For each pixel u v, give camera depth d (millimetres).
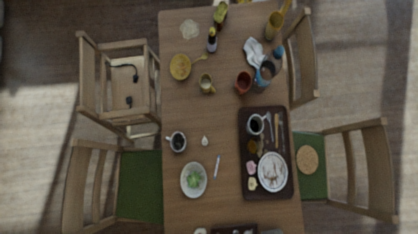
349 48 1901
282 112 1075
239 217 1009
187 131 1068
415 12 1946
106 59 1293
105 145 1178
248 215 1011
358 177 1743
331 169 1751
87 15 1942
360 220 1697
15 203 1711
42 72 1864
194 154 1051
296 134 1340
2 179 1737
